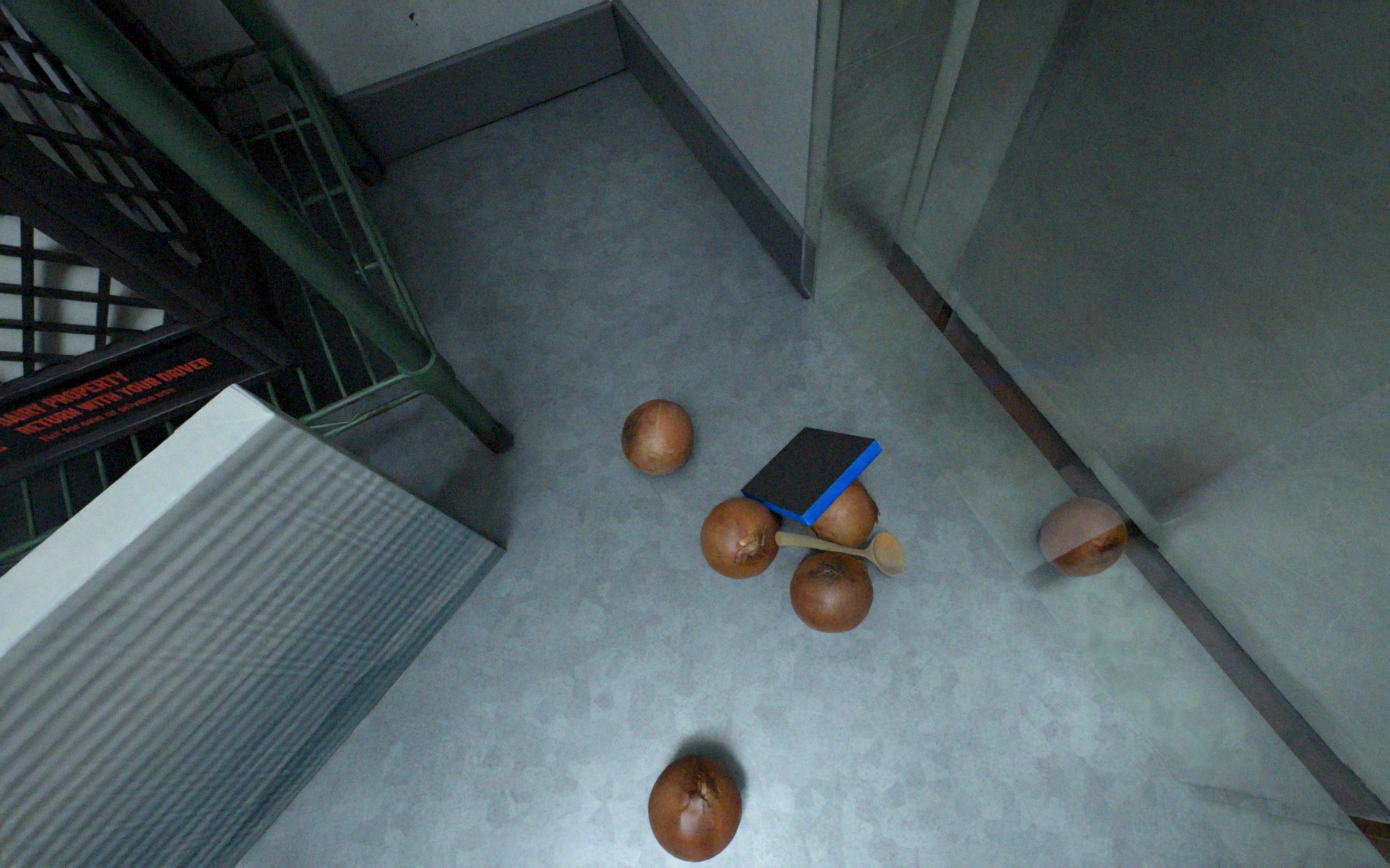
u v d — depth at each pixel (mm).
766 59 545
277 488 348
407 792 527
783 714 552
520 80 804
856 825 519
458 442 651
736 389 677
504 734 545
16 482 632
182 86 555
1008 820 521
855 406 670
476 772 533
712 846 459
